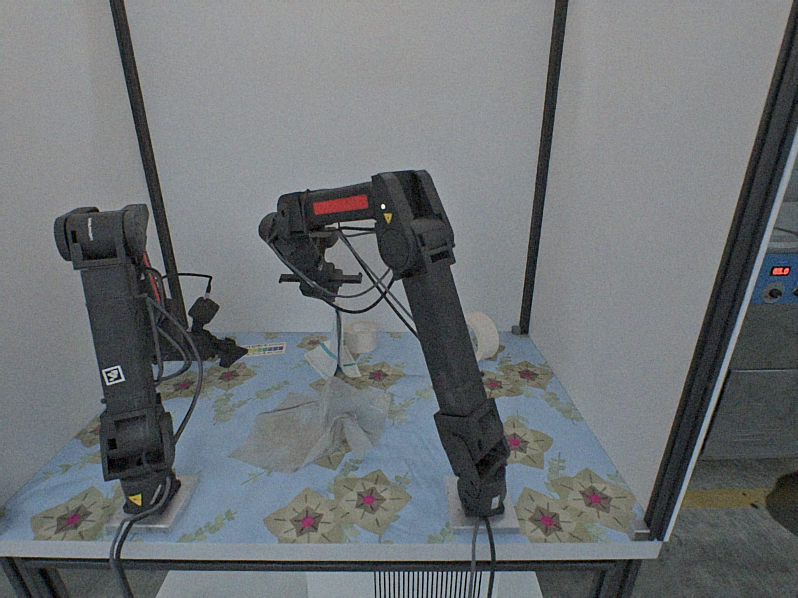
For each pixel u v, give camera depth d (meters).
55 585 0.613
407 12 0.827
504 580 0.967
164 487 0.552
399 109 0.893
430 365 0.530
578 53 0.761
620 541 0.525
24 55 0.618
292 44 0.849
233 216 0.979
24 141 0.619
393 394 0.829
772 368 1.373
